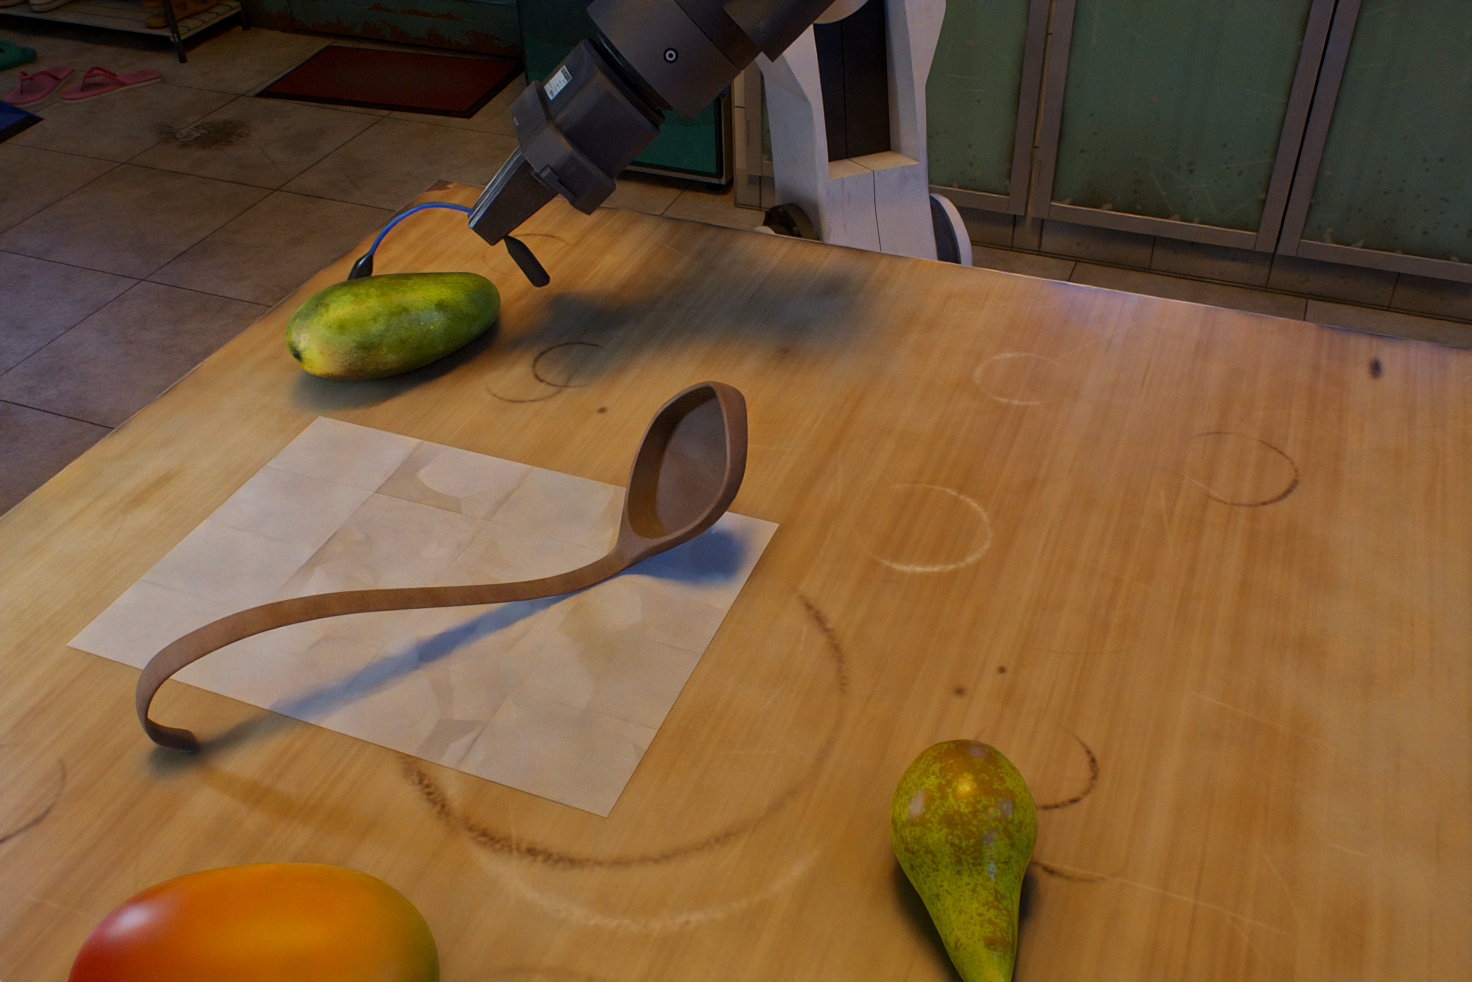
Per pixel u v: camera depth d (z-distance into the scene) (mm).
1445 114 2097
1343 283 2326
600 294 932
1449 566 693
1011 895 510
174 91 3253
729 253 974
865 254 968
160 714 633
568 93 783
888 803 582
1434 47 2049
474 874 558
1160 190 2336
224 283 2502
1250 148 2238
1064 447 781
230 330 2368
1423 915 532
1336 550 705
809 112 1122
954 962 508
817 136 1124
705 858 562
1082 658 647
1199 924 532
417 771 602
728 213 2677
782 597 686
